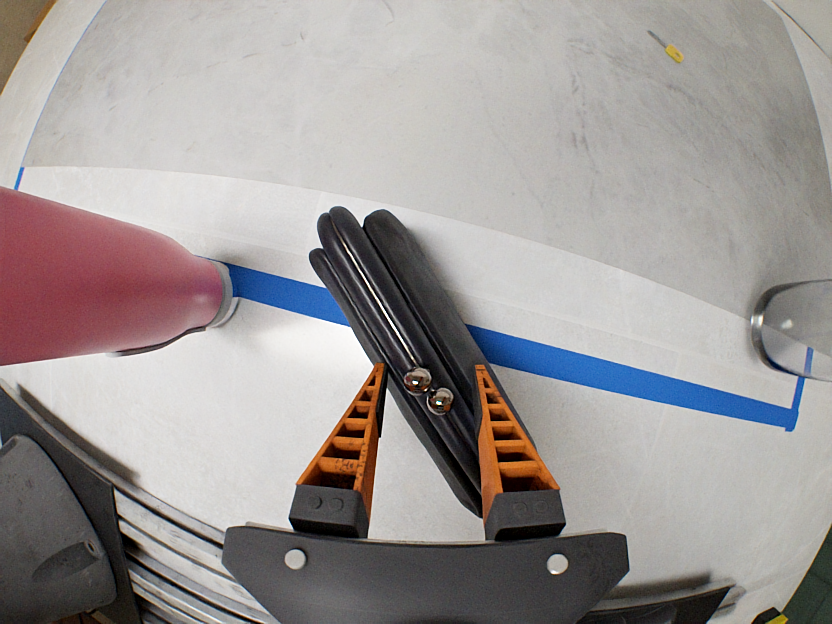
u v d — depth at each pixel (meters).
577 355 0.269
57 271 0.086
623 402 0.270
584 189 0.267
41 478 0.199
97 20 0.266
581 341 0.269
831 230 0.264
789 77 0.260
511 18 0.265
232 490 0.273
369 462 0.119
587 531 0.094
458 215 0.268
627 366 0.269
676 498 0.270
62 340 0.097
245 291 0.270
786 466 0.269
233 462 0.272
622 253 0.267
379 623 0.063
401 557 0.079
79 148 0.269
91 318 0.110
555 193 0.267
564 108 0.266
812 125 0.261
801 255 0.265
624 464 0.270
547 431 0.270
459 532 0.272
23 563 0.121
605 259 0.267
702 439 0.270
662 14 0.262
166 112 0.268
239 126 0.268
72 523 0.203
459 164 0.267
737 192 0.265
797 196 0.264
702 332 0.268
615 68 0.265
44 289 0.080
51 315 0.086
